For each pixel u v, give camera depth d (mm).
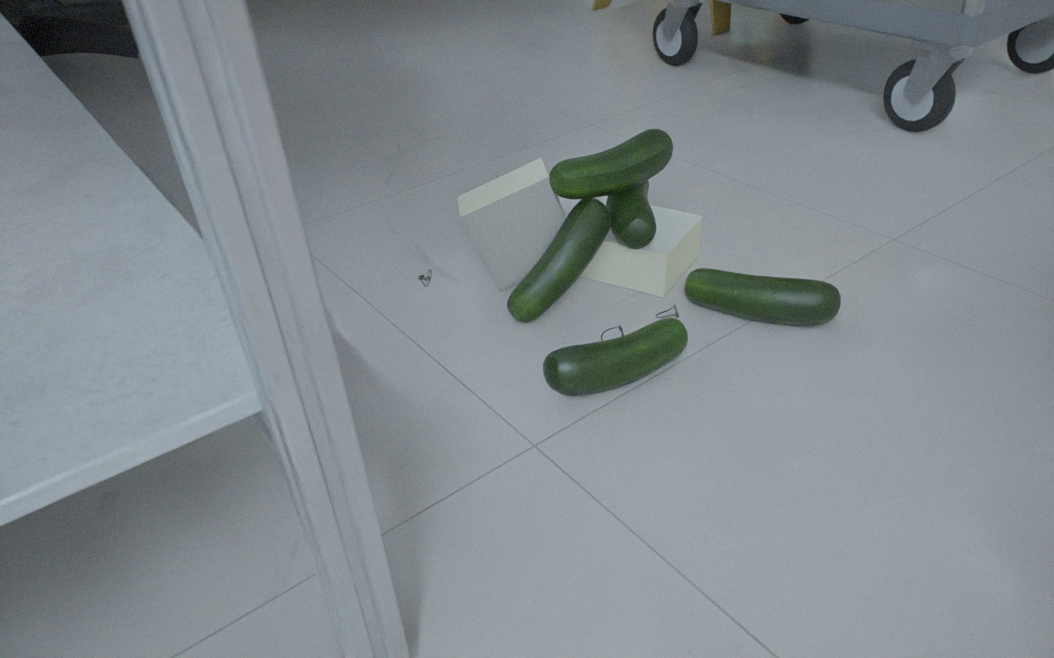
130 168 595
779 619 514
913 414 664
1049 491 589
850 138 1136
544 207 806
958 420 655
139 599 555
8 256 491
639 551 563
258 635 526
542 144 1189
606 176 778
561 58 1528
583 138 1199
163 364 390
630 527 581
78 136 656
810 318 749
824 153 1100
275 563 573
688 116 1245
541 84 1412
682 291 837
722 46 1527
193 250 485
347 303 854
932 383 695
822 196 995
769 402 685
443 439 669
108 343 408
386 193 1077
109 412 362
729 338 764
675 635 508
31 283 462
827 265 862
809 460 627
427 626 524
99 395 373
